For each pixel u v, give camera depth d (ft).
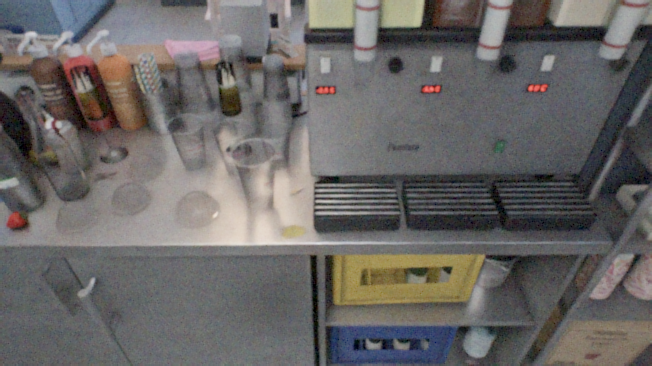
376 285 3.998
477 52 2.417
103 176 3.561
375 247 3.065
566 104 2.886
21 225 3.126
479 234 3.093
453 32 2.412
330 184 3.276
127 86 3.770
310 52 2.635
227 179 3.532
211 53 4.036
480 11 2.339
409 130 3.015
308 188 3.450
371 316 4.107
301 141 3.907
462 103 2.876
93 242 3.054
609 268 3.617
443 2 2.330
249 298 3.587
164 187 3.464
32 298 3.595
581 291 3.573
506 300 4.235
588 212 3.055
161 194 3.406
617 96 2.851
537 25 2.415
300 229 3.129
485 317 4.101
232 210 3.275
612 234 3.222
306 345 4.100
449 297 4.166
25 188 3.161
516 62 2.687
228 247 3.057
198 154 3.771
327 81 2.763
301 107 4.317
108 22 13.299
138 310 3.691
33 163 3.688
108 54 3.605
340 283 3.928
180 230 3.131
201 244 3.040
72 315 3.572
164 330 3.905
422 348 4.999
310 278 3.426
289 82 4.065
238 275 3.380
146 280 3.413
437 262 3.804
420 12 2.364
